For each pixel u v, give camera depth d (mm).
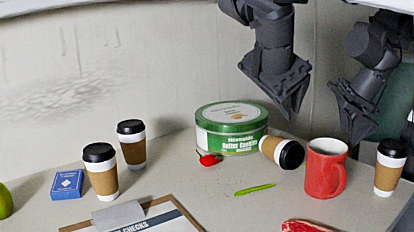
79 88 669
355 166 623
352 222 449
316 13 1132
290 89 447
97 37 665
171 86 824
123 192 576
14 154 598
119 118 753
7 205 461
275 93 446
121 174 644
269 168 648
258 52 428
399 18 449
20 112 590
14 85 567
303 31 1108
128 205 503
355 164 631
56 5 505
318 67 1224
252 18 424
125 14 692
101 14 655
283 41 397
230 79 944
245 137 699
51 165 664
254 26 400
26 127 606
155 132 829
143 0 709
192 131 862
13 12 453
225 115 750
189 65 841
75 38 632
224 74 925
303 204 516
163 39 773
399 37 456
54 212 500
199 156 717
